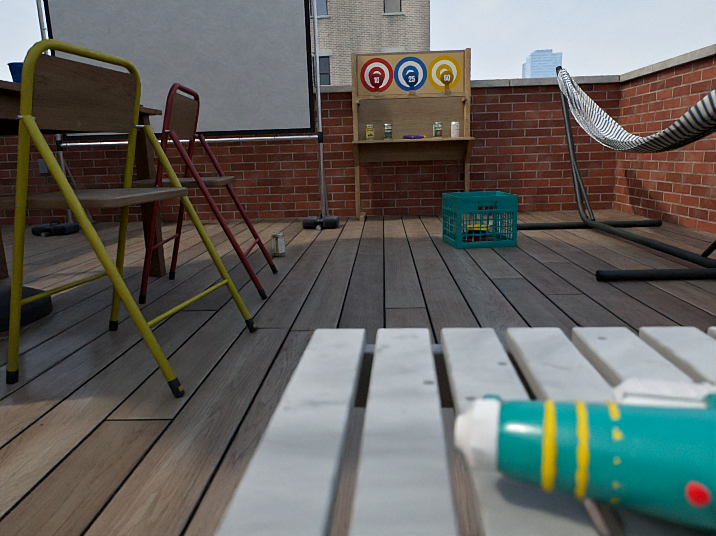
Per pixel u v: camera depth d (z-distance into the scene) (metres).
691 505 0.255
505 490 0.328
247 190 4.584
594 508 0.797
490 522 0.301
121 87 1.447
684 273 2.099
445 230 3.178
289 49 3.904
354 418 1.089
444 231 3.211
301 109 3.990
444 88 4.321
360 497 0.326
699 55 3.187
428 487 0.334
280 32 3.882
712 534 0.286
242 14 3.866
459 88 4.316
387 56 4.286
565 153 4.423
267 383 1.271
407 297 1.982
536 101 4.346
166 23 3.898
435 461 0.361
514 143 4.421
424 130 4.395
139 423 1.099
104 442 1.029
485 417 0.302
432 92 4.330
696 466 0.253
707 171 3.183
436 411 0.430
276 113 4.002
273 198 4.590
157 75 3.977
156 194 1.367
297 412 0.436
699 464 0.253
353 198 4.565
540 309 1.788
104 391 1.258
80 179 4.617
